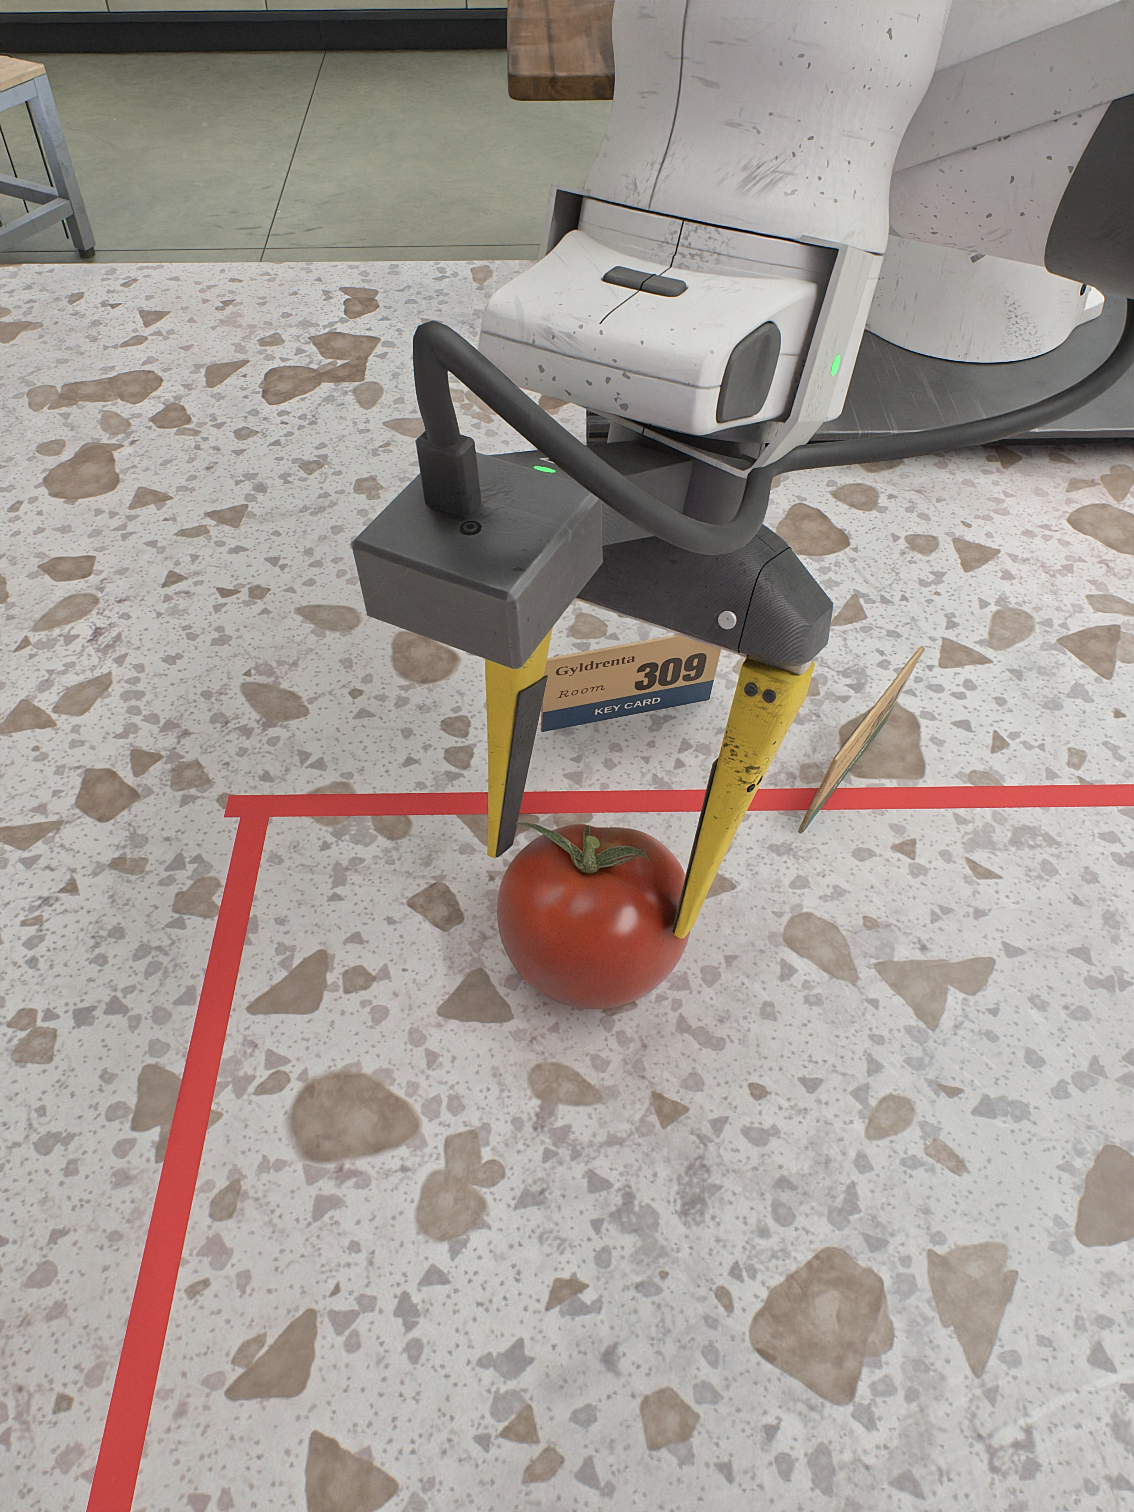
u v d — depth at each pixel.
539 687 0.433
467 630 0.263
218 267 0.902
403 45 3.773
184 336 0.831
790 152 0.301
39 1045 0.458
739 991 0.475
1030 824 0.533
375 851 0.523
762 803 0.541
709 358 0.278
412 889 0.509
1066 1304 0.394
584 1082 0.448
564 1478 0.360
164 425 0.754
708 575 0.364
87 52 3.757
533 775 0.553
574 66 1.490
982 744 0.567
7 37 3.718
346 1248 0.406
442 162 3.171
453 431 0.251
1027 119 0.328
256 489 0.707
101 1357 0.383
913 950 0.488
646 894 0.435
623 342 0.282
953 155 0.347
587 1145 0.431
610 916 0.427
